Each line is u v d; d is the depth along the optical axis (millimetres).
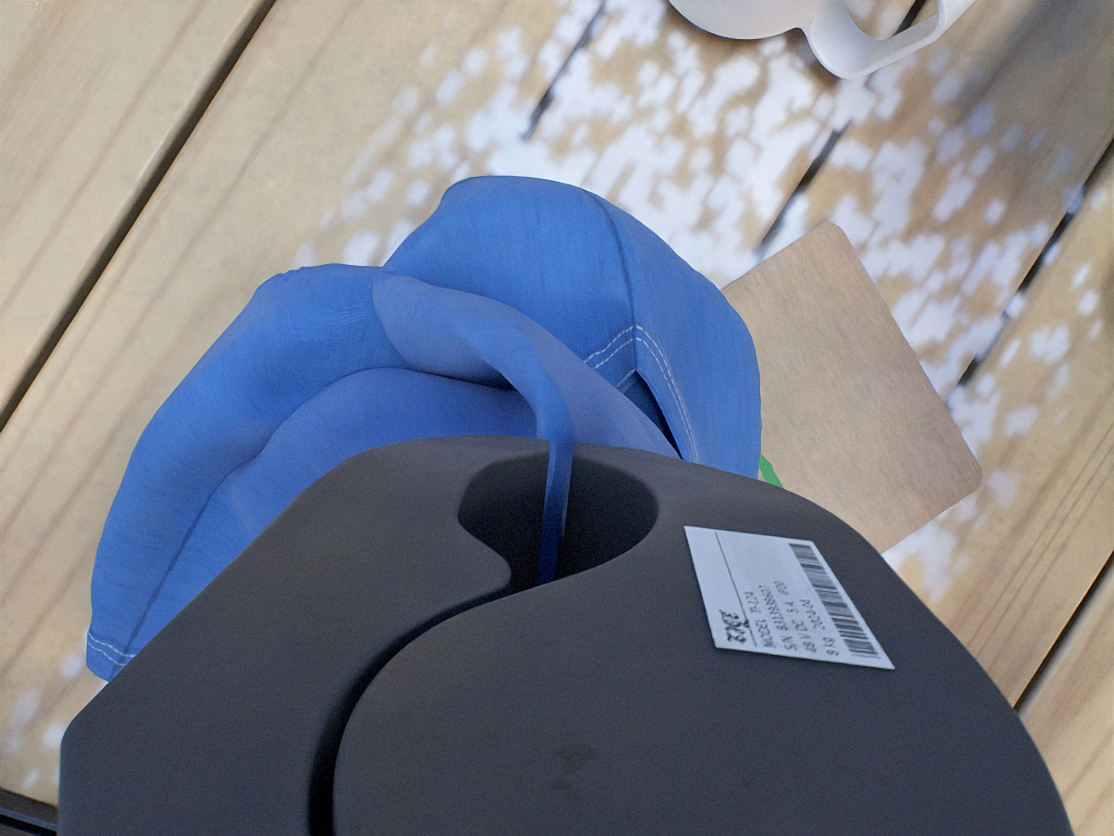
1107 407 373
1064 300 366
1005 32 353
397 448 101
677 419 291
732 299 346
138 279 320
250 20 320
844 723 50
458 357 234
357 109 325
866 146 350
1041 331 366
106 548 303
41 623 326
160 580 322
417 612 58
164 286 321
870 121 349
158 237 320
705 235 345
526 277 302
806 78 345
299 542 67
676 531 79
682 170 342
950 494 364
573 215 300
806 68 344
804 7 295
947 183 356
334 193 326
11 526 321
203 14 315
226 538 326
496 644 55
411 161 329
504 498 106
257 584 60
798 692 53
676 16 337
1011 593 374
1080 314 368
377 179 328
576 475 118
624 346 290
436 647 54
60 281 317
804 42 344
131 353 322
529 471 113
